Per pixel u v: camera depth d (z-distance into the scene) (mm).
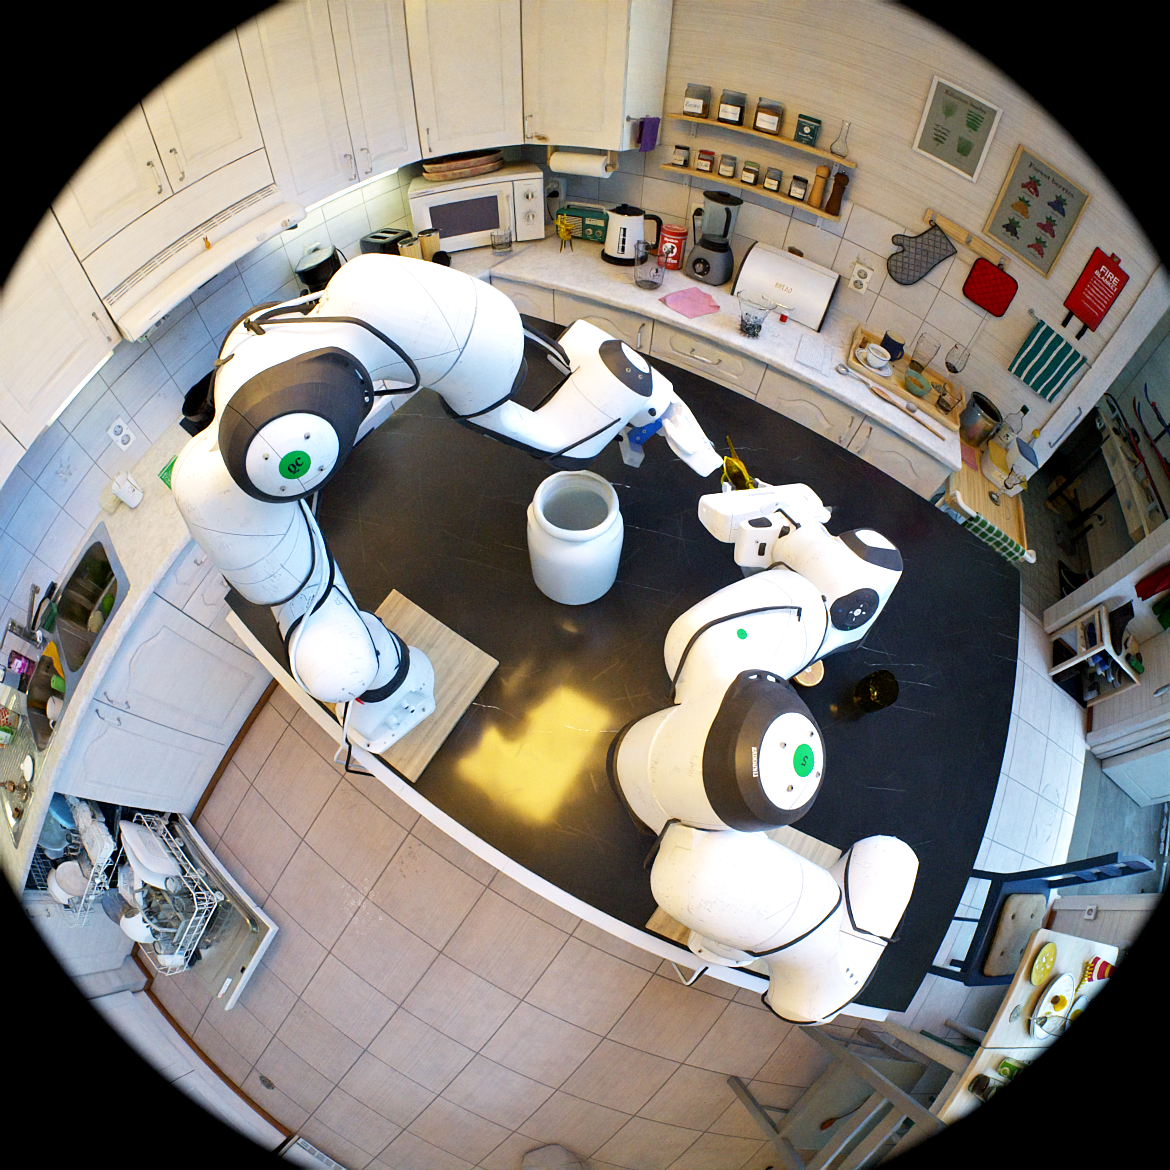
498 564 955
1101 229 414
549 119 1004
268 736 1487
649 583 943
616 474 1072
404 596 916
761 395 1361
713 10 568
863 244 1126
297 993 982
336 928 1162
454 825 718
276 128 576
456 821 719
